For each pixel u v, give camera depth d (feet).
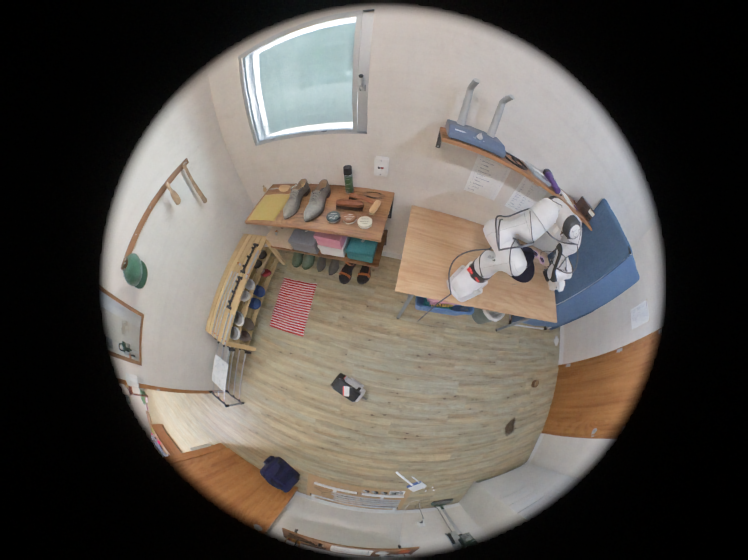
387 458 3.382
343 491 2.434
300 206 3.317
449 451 3.444
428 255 3.207
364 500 2.249
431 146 2.402
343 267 5.634
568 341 4.331
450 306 4.994
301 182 3.224
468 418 3.955
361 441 3.635
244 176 3.345
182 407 2.277
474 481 2.527
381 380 4.464
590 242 1.886
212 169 2.215
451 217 3.638
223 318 3.342
